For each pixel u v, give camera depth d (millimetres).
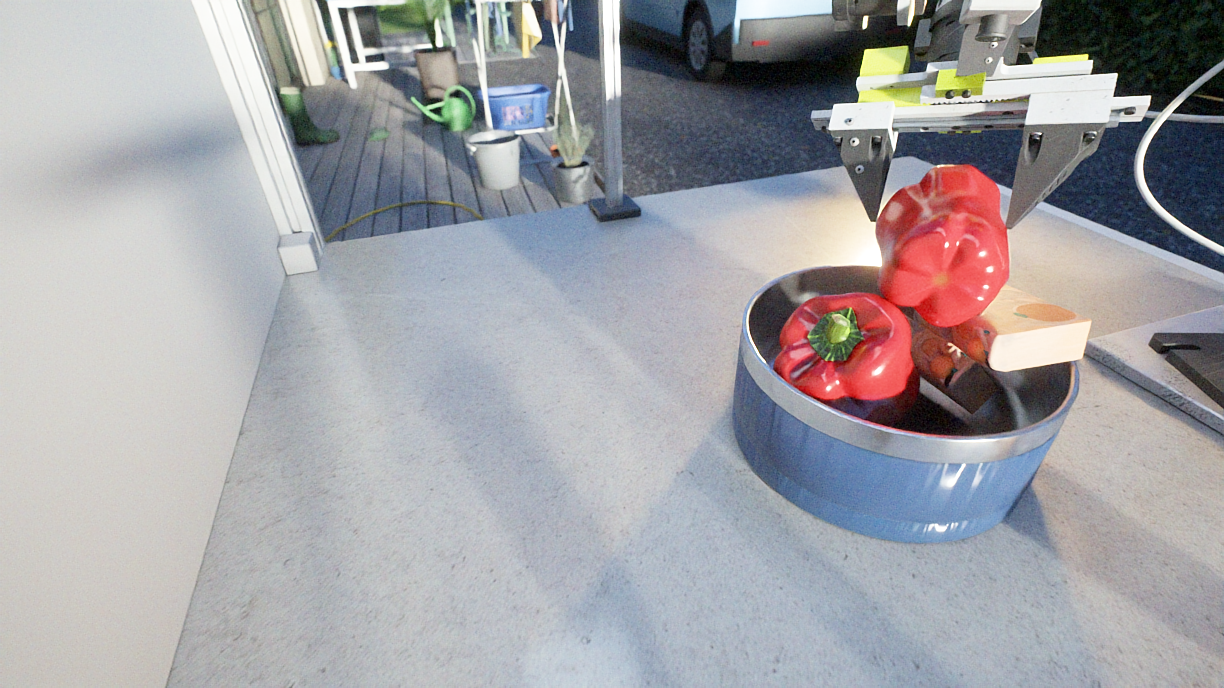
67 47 348
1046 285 632
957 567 360
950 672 310
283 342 587
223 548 388
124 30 424
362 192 3455
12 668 225
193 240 468
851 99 4933
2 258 263
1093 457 430
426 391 517
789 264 689
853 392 358
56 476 269
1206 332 530
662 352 553
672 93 5318
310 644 333
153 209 412
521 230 792
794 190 881
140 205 395
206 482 407
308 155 4091
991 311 386
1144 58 4793
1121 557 362
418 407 499
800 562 367
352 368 548
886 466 343
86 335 311
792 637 328
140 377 353
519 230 792
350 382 530
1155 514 388
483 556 377
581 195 3188
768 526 389
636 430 468
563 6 3461
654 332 581
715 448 449
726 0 4798
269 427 484
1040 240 720
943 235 335
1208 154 3554
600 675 315
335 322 615
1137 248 701
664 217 813
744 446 436
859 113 439
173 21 520
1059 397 371
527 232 786
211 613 351
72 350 297
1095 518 386
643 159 3808
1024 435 325
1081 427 455
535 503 411
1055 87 376
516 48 7745
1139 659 313
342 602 354
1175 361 490
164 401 375
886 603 343
